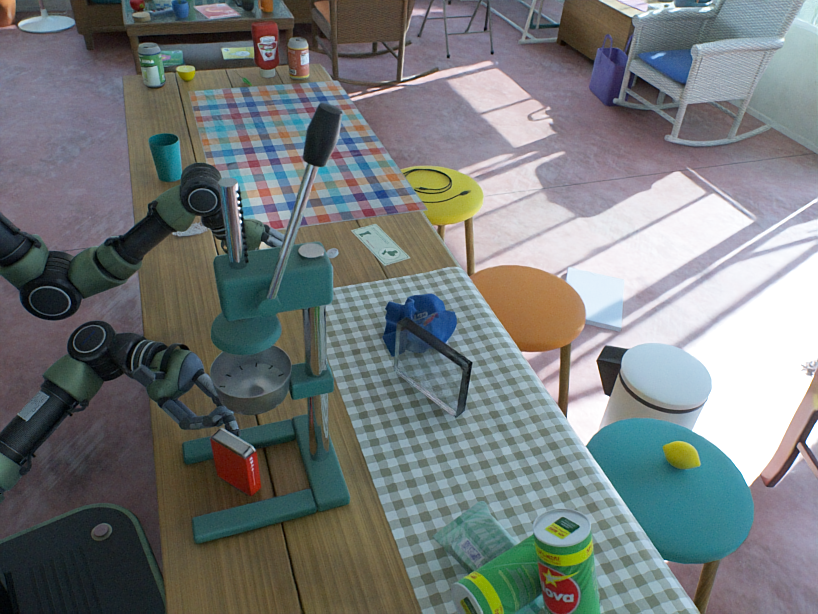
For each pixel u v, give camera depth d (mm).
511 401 1174
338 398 1157
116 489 2060
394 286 1408
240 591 884
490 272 1913
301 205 694
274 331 821
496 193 3613
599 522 995
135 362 1001
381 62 5035
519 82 4889
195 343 1241
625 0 4983
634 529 990
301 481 1022
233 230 732
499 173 3790
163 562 910
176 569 902
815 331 2863
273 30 2166
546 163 3920
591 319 2794
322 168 1785
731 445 2345
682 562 1279
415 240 1548
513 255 3168
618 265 3156
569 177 3804
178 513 967
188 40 5150
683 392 1912
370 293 1385
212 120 1969
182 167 1745
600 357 2047
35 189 3364
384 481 1030
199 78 2209
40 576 1569
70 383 985
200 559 915
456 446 1091
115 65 4677
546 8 6418
